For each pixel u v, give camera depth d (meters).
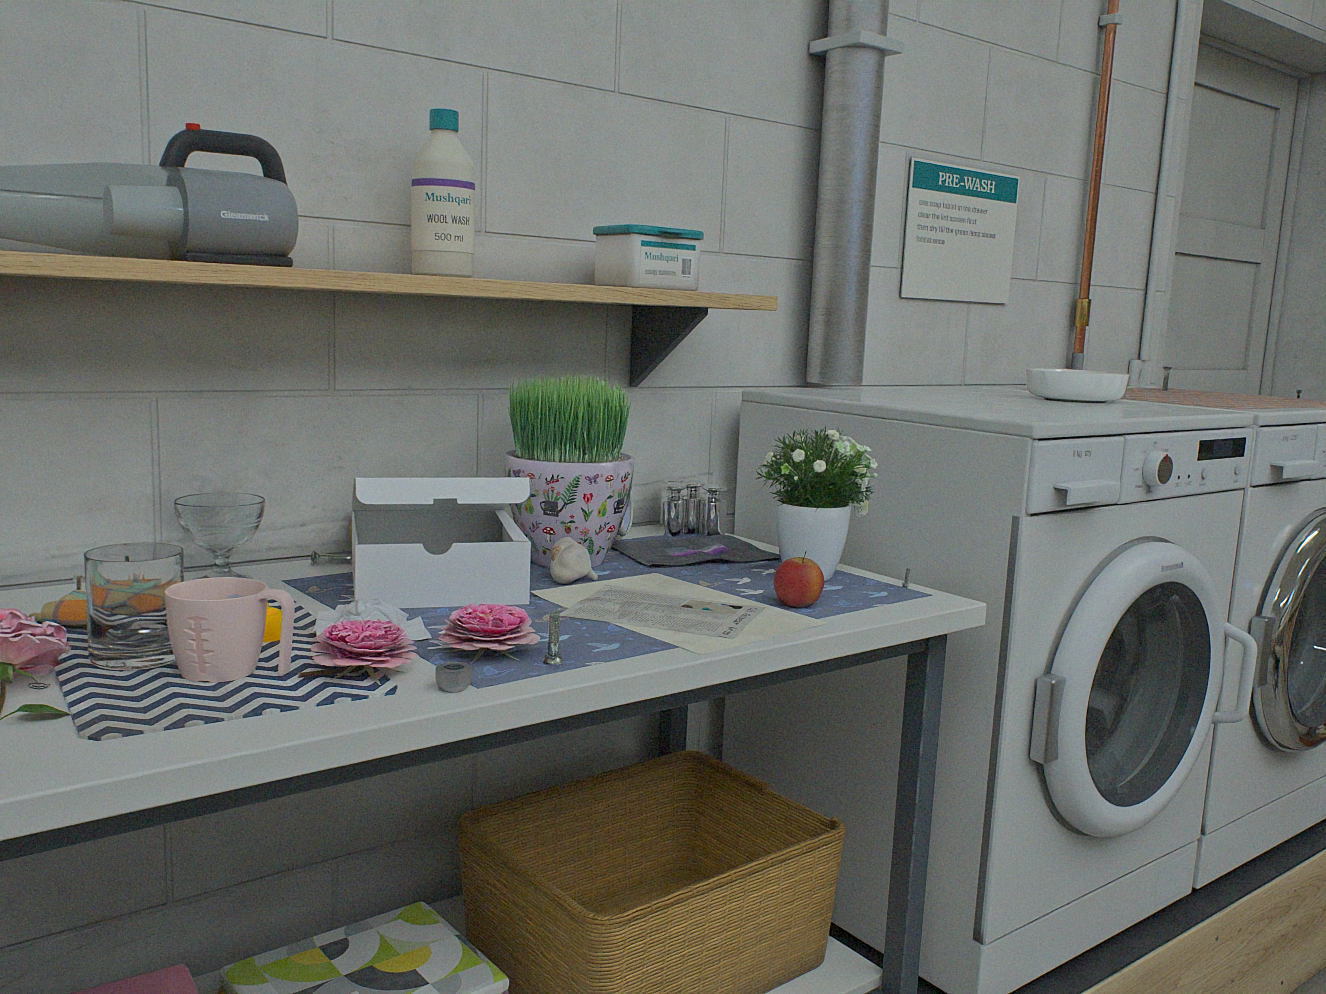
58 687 0.990
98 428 1.339
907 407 1.610
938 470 1.567
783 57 1.896
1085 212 2.493
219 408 1.421
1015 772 1.538
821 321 1.947
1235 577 1.863
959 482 1.539
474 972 1.325
